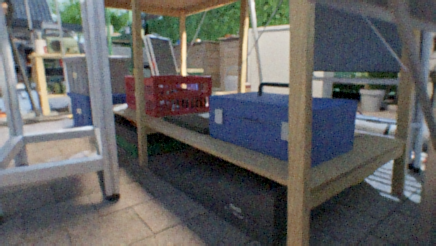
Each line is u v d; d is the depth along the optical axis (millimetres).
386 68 930
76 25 5722
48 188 869
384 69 936
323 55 1098
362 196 806
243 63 1274
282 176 525
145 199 794
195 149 1277
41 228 654
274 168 567
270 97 742
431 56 2136
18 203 776
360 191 838
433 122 317
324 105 587
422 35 838
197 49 4364
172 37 6565
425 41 810
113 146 756
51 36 2410
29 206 758
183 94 1193
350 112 646
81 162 724
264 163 596
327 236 616
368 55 963
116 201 782
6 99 961
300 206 460
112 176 776
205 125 882
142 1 1468
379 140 775
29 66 5254
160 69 2537
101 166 751
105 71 711
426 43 810
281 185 603
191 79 1205
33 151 1255
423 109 297
